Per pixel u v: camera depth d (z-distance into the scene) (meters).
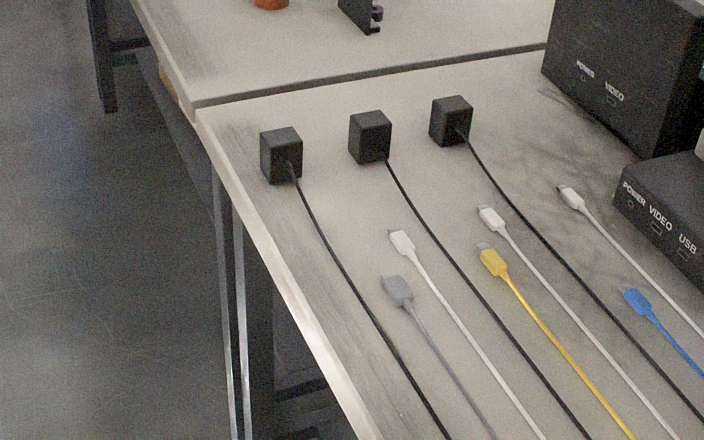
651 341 0.721
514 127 0.992
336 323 0.721
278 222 0.825
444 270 0.782
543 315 0.741
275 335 1.592
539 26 1.230
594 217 0.860
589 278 0.784
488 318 0.735
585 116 1.025
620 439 0.634
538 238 0.827
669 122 0.909
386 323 0.724
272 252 0.791
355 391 0.662
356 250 0.798
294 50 1.119
